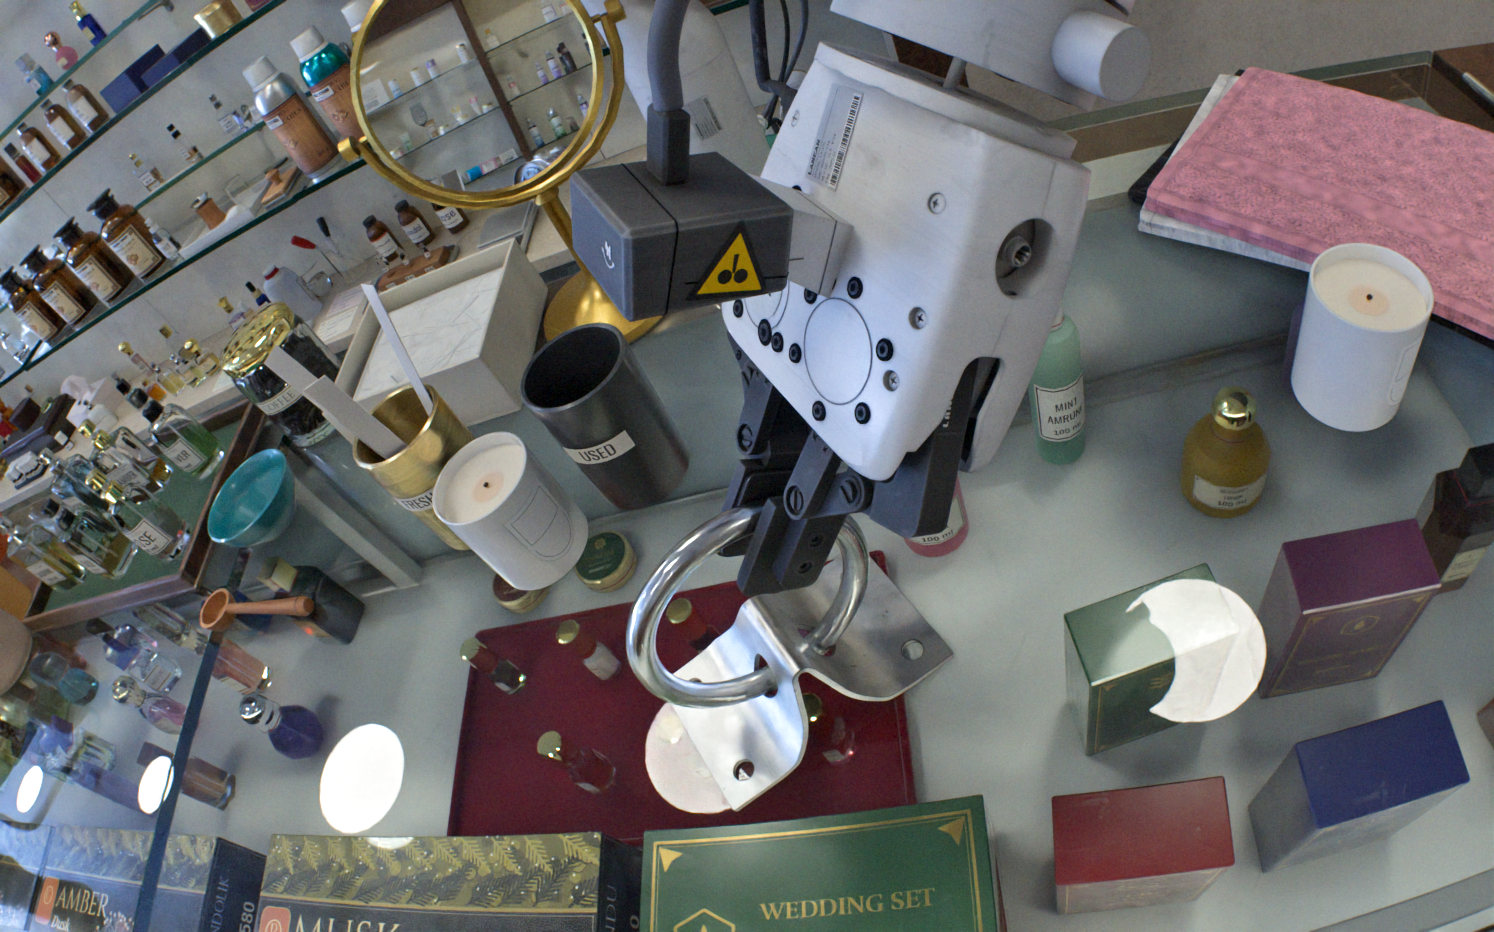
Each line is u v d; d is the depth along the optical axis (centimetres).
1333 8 121.3
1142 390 62.0
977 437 22.4
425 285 58.9
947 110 17.8
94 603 56.1
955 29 16.8
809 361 23.2
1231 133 42.5
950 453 22.2
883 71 18.0
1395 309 28.2
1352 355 28.7
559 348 41.1
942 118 18.2
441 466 41.6
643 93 66.2
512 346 53.0
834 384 22.4
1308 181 38.2
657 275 18.0
